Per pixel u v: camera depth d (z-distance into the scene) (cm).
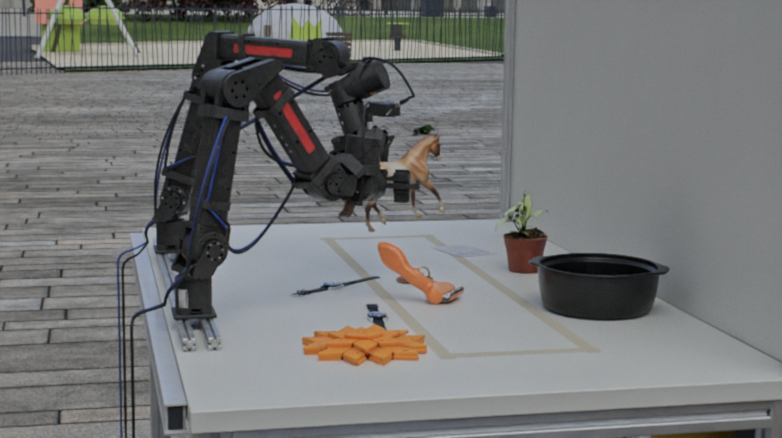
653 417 192.0
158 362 199.2
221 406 177.1
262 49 260.2
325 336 209.2
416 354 201.1
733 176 216.5
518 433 186.6
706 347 211.0
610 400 187.9
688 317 231.1
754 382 192.5
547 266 239.4
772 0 203.0
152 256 279.4
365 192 233.1
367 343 203.0
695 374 195.4
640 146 252.5
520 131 321.9
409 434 184.1
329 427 180.3
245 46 261.1
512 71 325.8
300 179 230.2
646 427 190.9
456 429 185.6
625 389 188.1
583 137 281.3
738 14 213.6
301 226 318.9
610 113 266.5
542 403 185.6
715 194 222.9
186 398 181.4
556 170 297.9
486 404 183.8
